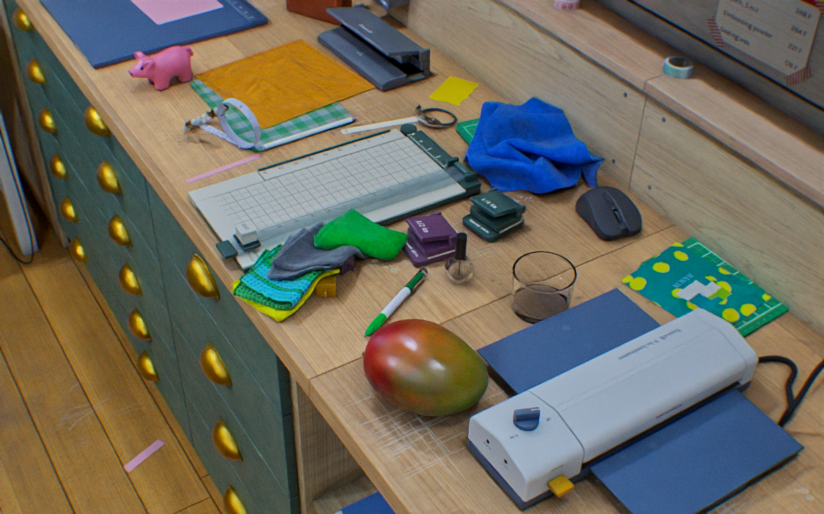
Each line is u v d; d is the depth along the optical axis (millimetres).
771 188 1265
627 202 1434
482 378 1114
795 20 1263
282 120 1641
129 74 1688
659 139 1415
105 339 2535
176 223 1606
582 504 1067
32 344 2516
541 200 1489
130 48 1808
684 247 1398
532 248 1401
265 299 1288
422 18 1856
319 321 1278
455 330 1270
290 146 1588
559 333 1236
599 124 1518
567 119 1583
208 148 1579
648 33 1499
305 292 1276
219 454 1932
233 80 1740
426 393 1094
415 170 1514
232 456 1773
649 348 1157
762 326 1287
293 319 1280
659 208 1465
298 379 1235
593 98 1510
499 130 1560
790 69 1297
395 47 1715
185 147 1580
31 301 2639
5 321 2578
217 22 1893
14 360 2471
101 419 2330
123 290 2236
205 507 2147
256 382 1512
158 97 1698
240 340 1508
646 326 1248
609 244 1411
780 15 1281
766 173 1264
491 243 1408
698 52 1428
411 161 1533
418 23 1874
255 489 1765
